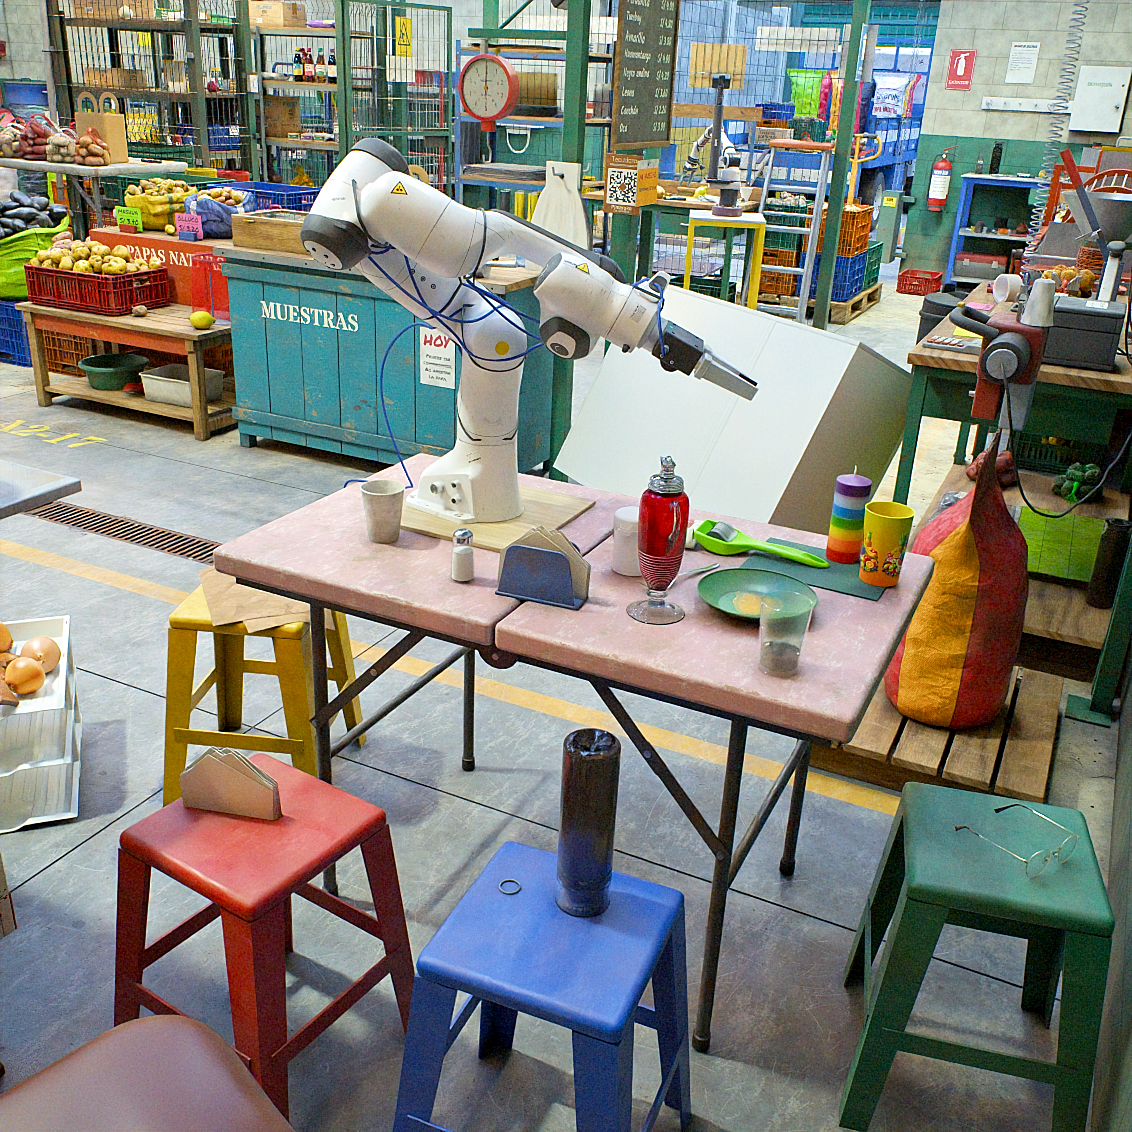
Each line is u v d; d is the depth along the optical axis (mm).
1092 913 1562
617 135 3960
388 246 1815
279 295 4365
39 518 3912
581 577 1762
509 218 1759
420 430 4286
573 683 3008
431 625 1755
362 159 1750
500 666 1743
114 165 6117
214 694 2872
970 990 2036
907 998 1661
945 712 2631
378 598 1785
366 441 4401
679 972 1596
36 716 2520
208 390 4967
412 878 2250
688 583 1868
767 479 3314
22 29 13255
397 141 8574
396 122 8524
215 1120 937
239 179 6201
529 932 1476
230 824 1657
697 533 1988
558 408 4249
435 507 2091
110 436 4794
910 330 7778
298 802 1714
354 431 4411
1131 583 2828
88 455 4553
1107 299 3206
